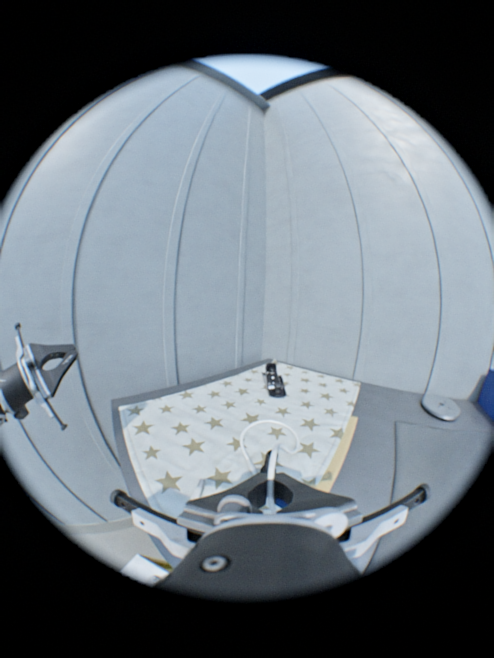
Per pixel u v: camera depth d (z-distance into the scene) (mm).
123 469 123
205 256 500
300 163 501
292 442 227
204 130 321
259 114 498
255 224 653
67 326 221
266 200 689
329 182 439
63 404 201
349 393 382
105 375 308
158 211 348
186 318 483
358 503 81
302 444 220
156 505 88
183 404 332
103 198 215
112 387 322
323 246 528
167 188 342
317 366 588
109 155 151
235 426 274
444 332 231
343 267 486
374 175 291
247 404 356
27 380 57
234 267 599
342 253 480
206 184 435
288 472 163
